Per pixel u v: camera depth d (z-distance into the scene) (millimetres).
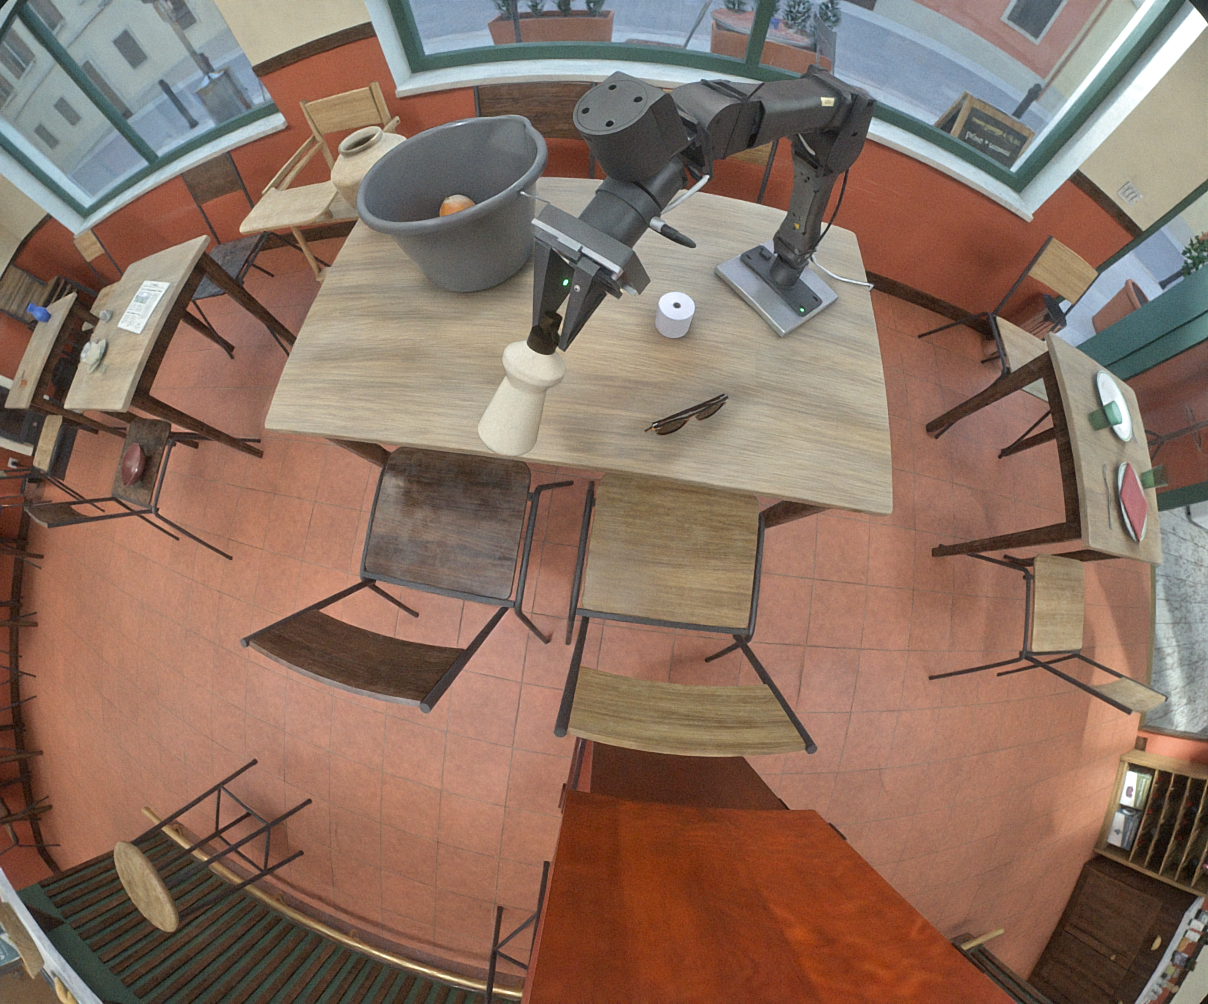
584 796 525
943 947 174
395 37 764
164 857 840
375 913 1079
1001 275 1177
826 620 1317
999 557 1341
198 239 842
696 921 275
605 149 223
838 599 1331
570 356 694
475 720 1268
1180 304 660
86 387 749
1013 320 1300
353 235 780
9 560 1220
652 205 282
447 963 1010
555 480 1425
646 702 597
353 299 736
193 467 1467
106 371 753
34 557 1287
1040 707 1186
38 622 1278
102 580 1352
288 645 550
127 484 910
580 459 657
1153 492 631
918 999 125
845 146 312
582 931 252
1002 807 1096
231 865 1047
